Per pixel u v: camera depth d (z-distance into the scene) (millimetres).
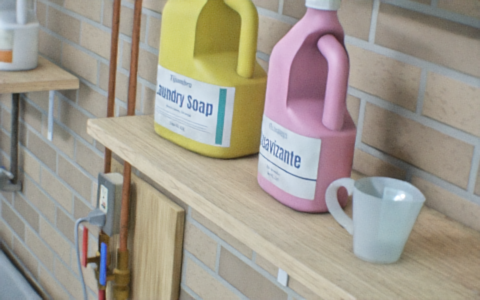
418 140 1144
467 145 1073
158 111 1299
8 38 1916
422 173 1142
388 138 1191
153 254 1742
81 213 2084
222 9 1227
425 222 1079
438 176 1119
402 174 1174
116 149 1281
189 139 1248
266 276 1460
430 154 1128
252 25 1197
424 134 1134
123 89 1843
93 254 2046
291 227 1024
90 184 2025
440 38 1096
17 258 2512
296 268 940
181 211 1657
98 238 1870
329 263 938
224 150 1227
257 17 1200
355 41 1230
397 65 1164
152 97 1739
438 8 1094
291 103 1067
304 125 1045
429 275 931
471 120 1065
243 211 1057
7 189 2396
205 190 1112
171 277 1690
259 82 1227
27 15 1933
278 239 986
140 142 1273
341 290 880
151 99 1743
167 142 1286
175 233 1664
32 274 2415
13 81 1863
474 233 1059
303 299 1380
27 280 2456
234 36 1253
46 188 2264
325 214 1074
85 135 2026
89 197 2036
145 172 1211
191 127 1241
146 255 1768
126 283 1813
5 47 1922
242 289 1524
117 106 1873
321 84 1081
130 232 1820
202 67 1214
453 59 1081
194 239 1647
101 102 1938
